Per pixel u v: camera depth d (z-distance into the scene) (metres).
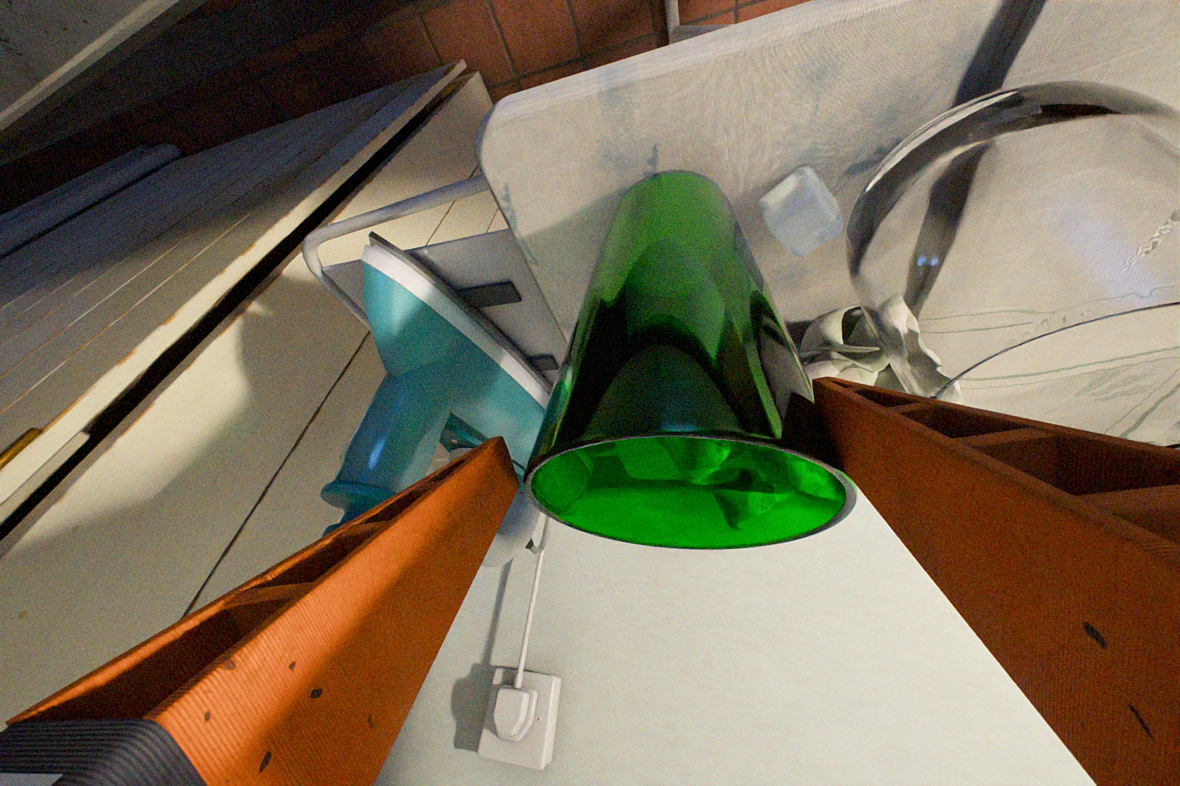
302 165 0.586
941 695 0.414
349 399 0.494
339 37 0.866
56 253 0.678
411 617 0.064
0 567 0.245
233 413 0.372
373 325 0.233
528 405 0.327
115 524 0.294
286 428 0.418
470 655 0.559
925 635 0.446
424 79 0.796
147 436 0.314
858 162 0.169
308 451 0.438
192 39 0.407
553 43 0.836
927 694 0.418
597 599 0.561
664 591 0.544
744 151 0.170
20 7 0.151
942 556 0.054
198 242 0.468
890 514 0.066
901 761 0.394
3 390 0.334
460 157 0.784
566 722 0.484
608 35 0.816
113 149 1.131
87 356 0.331
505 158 0.183
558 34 0.823
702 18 0.781
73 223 0.853
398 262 0.248
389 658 0.058
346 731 0.050
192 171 0.863
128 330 0.344
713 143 0.169
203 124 1.048
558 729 0.482
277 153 0.713
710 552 0.560
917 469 0.055
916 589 0.474
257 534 0.383
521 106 0.169
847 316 0.227
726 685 0.465
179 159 1.081
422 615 0.066
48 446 0.269
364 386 0.517
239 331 0.383
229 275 0.382
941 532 0.053
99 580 0.284
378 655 0.057
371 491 0.203
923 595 0.469
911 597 0.470
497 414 0.300
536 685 0.486
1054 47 0.132
